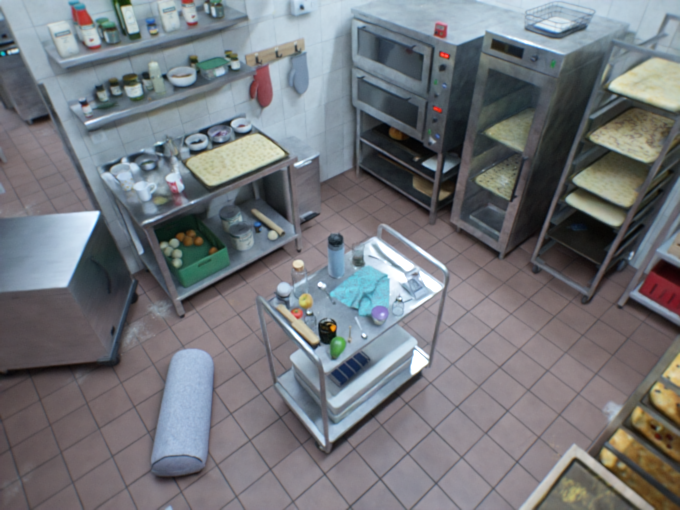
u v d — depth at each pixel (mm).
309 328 2057
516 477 2453
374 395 2584
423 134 3477
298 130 3898
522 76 2740
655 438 1561
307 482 2445
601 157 3127
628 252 3467
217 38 3045
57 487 2444
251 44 3222
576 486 1568
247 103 3444
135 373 2932
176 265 3277
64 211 4134
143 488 2433
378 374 2448
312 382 2418
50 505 2380
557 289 3404
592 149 2939
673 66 2660
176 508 2361
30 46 2426
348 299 2252
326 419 2186
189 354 2788
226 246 3483
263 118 3605
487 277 3497
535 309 3271
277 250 3737
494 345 3055
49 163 4705
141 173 2994
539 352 3012
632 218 2879
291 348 3055
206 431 2552
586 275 3502
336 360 2007
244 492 2413
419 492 2405
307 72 3576
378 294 2272
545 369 2923
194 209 3626
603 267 2986
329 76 3816
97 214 2839
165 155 3060
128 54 2748
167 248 3370
